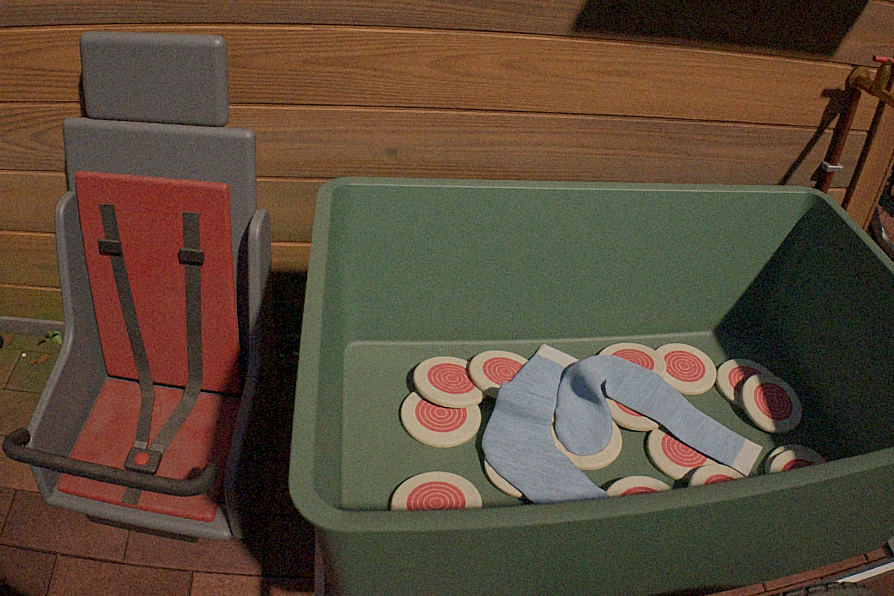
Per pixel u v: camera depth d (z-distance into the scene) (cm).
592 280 93.1
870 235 165.6
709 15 97.5
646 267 93.1
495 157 106.3
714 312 98.9
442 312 92.9
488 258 89.5
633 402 84.5
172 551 83.0
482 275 90.7
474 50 97.1
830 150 112.5
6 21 86.3
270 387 99.3
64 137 88.4
